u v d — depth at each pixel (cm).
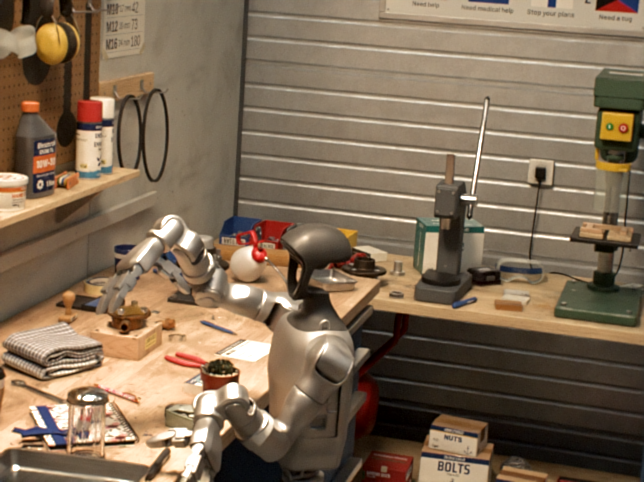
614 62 490.6
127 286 269.2
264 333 358.6
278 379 282.9
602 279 455.6
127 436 277.1
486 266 474.1
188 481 248.9
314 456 284.7
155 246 274.4
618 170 432.0
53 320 358.3
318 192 526.3
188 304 380.9
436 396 528.3
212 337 352.2
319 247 278.2
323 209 527.4
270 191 531.1
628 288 461.8
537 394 518.2
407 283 463.6
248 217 514.5
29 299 371.2
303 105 521.9
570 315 431.7
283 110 524.7
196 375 314.5
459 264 459.7
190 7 462.1
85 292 386.9
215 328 359.5
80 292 386.6
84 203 377.9
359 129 518.0
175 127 461.0
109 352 330.9
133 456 271.0
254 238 403.9
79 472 259.8
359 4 509.9
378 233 523.0
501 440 525.2
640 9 484.8
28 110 339.4
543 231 507.1
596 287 455.3
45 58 348.0
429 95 509.1
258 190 532.2
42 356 309.8
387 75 513.2
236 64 514.5
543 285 473.4
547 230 506.7
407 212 518.8
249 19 521.5
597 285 456.2
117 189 419.8
